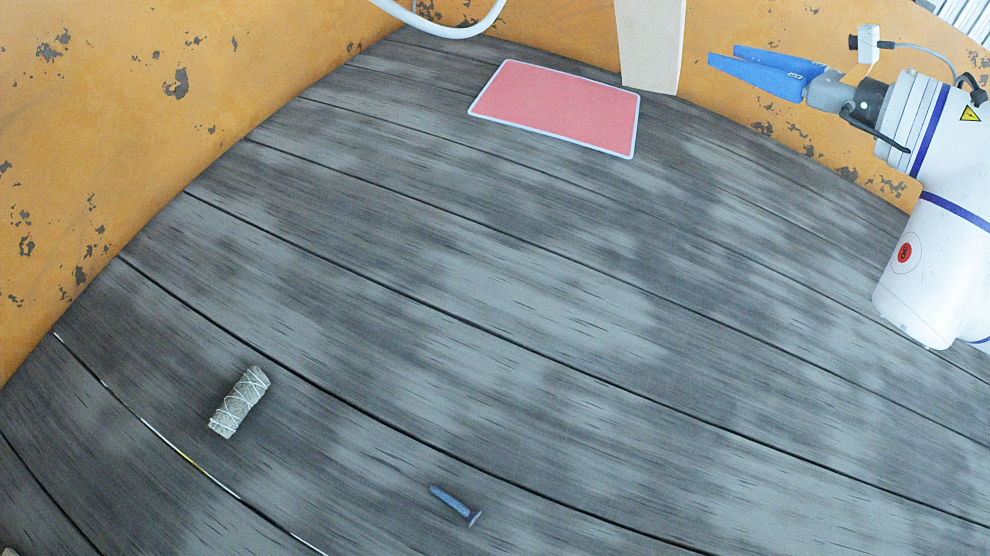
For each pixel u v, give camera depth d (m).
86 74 0.473
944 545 0.468
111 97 0.534
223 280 0.652
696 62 1.051
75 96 0.472
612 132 0.976
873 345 0.704
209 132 0.776
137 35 0.526
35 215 0.476
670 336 0.674
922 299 0.296
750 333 0.693
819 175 1.027
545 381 0.613
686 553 0.483
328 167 0.828
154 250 0.671
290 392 0.562
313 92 0.982
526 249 0.747
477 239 0.749
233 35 0.715
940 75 0.724
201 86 0.704
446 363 0.615
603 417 0.588
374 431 0.547
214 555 0.423
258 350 0.598
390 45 1.153
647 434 0.578
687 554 0.482
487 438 0.558
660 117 1.057
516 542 0.484
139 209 0.681
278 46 0.843
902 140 0.297
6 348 0.476
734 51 0.466
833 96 0.341
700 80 1.083
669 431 0.582
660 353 0.655
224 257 0.678
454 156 0.871
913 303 0.304
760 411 0.608
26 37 0.361
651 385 0.622
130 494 0.441
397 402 0.574
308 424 0.541
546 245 0.757
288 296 0.649
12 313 0.476
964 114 0.246
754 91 1.030
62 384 0.504
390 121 0.928
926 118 0.271
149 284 0.630
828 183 1.012
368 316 0.645
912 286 0.305
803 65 0.404
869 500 0.522
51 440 0.452
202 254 0.677
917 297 0.300
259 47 0.794
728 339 0.681
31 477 0.415
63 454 0.446
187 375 0.552
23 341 0.506
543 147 0.917
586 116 1.004
